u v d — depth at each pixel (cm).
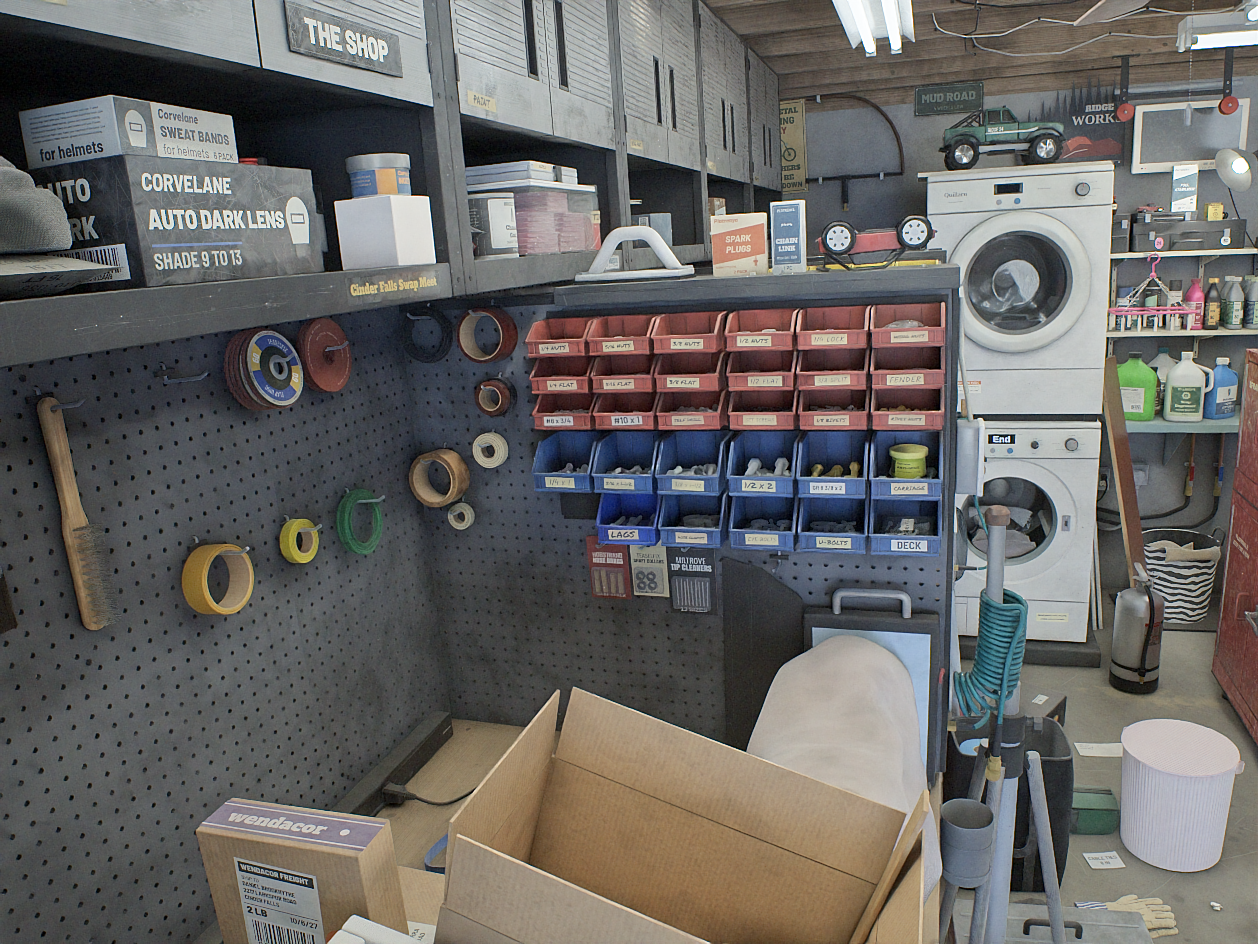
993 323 357.6
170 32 71.8
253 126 122.7
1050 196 337.2
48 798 95.1
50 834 95.2
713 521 145.1
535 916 78.8
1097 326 344.4
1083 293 338.3
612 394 148.9
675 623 158.7
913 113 425.6
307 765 137.5
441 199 114.6
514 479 161.4
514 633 170.1
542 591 165.7
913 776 125.4
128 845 105.4
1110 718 333.7
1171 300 380.4
